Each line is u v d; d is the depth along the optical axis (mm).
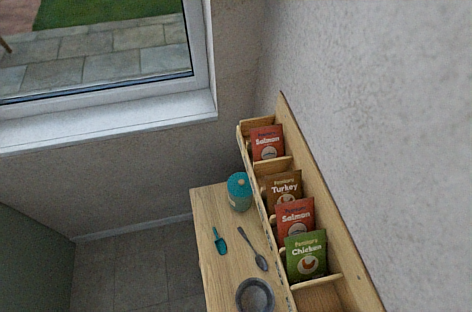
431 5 255
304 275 573
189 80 1099
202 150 1221
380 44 329
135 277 1671
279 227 597
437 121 272
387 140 348
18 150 976
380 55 333
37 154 1005
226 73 878
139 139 1060
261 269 925
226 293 885
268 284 863
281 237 605
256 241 979
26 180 1123
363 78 372
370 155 389
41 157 1024
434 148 281
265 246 968
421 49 275
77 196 1319
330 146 501
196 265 1706
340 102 440
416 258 337
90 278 1671
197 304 1584
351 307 519
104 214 1550
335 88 447
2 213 1208
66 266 1630
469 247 263
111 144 1049
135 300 1600
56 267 1529
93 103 1084
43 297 1373
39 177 1125
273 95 780
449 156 266
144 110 1078
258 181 730
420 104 288
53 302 1444
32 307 1282
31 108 1039
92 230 1705
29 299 1273
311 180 596
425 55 271
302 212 593
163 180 1371
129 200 1473
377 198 392
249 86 950
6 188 1139
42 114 1074
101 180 1246
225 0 680
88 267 1707
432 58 264
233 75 892
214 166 1365
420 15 269
